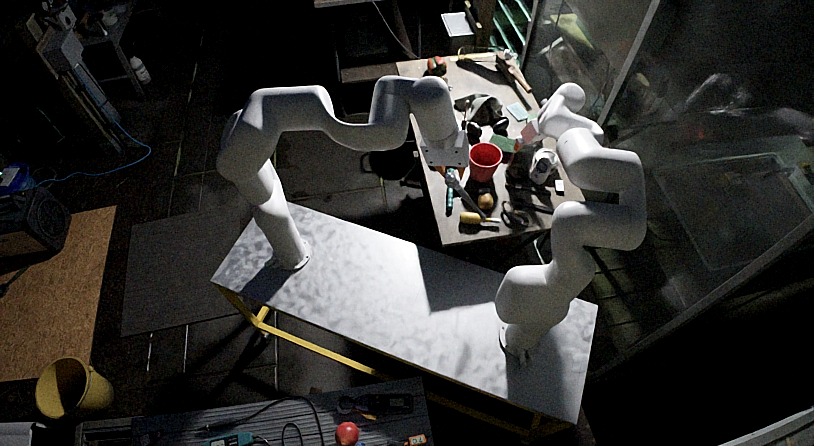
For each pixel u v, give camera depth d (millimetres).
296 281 1347
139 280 2046
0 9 2973
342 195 2317
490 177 1367
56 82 2019
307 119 783
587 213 744
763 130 2565
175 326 1919
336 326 1265
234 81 2863
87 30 2451
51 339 1874
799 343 1804
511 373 1182
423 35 3100
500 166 1423
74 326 1912
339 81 2429
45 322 1921
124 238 2193
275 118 790
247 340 1889
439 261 1377
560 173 1403
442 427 1685
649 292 1594
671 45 3045
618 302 1576
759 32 3216
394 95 743
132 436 1217
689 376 1757
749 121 2608
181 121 2664
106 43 2373
